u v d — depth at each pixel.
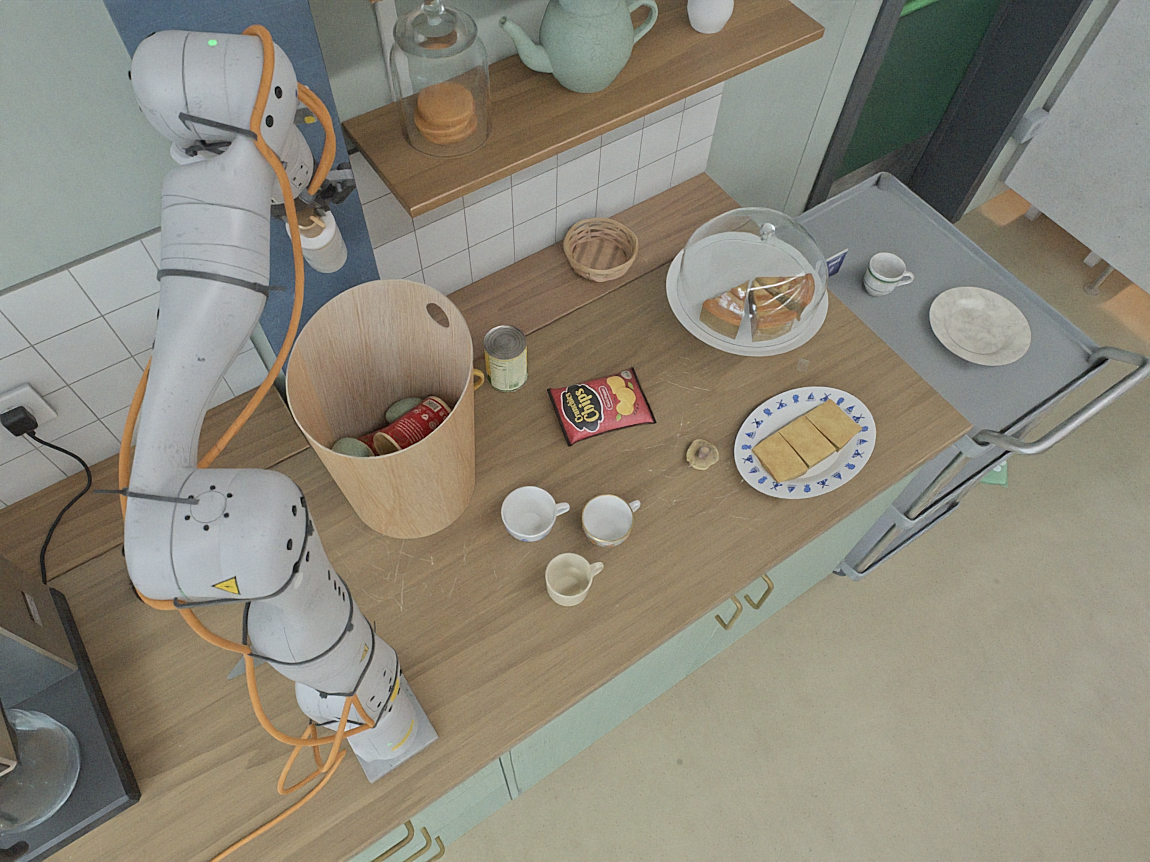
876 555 2.009
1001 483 2.427
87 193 1.040
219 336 0.543
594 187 1.608
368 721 0.856
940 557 2.317
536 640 1.256
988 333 1.678
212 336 0.540
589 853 1.915
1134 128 2.457
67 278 1.099
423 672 1.227
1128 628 2.226
